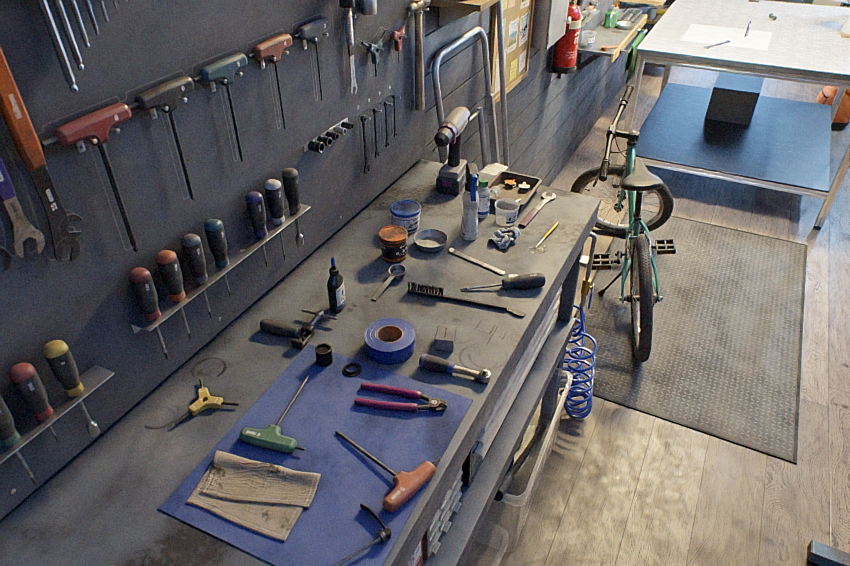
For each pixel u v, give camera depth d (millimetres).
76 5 884
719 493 2144
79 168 973
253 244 1351
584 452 2277
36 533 1021
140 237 1113
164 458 1135
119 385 1162
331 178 1611
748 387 2526
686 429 2361
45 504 1063
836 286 3060
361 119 1642
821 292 3022
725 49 3339
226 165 1257
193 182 1190
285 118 1383
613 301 2963
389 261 1613
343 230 1743
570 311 2122
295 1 1312
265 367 1317
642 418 2403
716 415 2410
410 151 1976
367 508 1034
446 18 1939
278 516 1037
